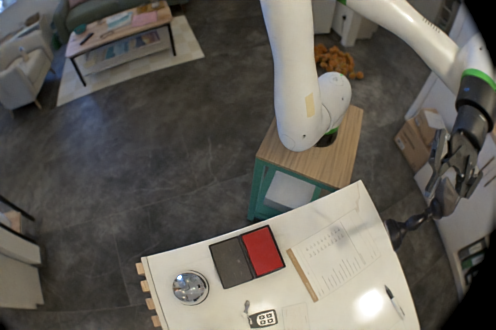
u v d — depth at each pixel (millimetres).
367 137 1774
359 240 549
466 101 258
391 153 1690
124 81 2185
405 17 383
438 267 1169
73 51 1848
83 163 1750
